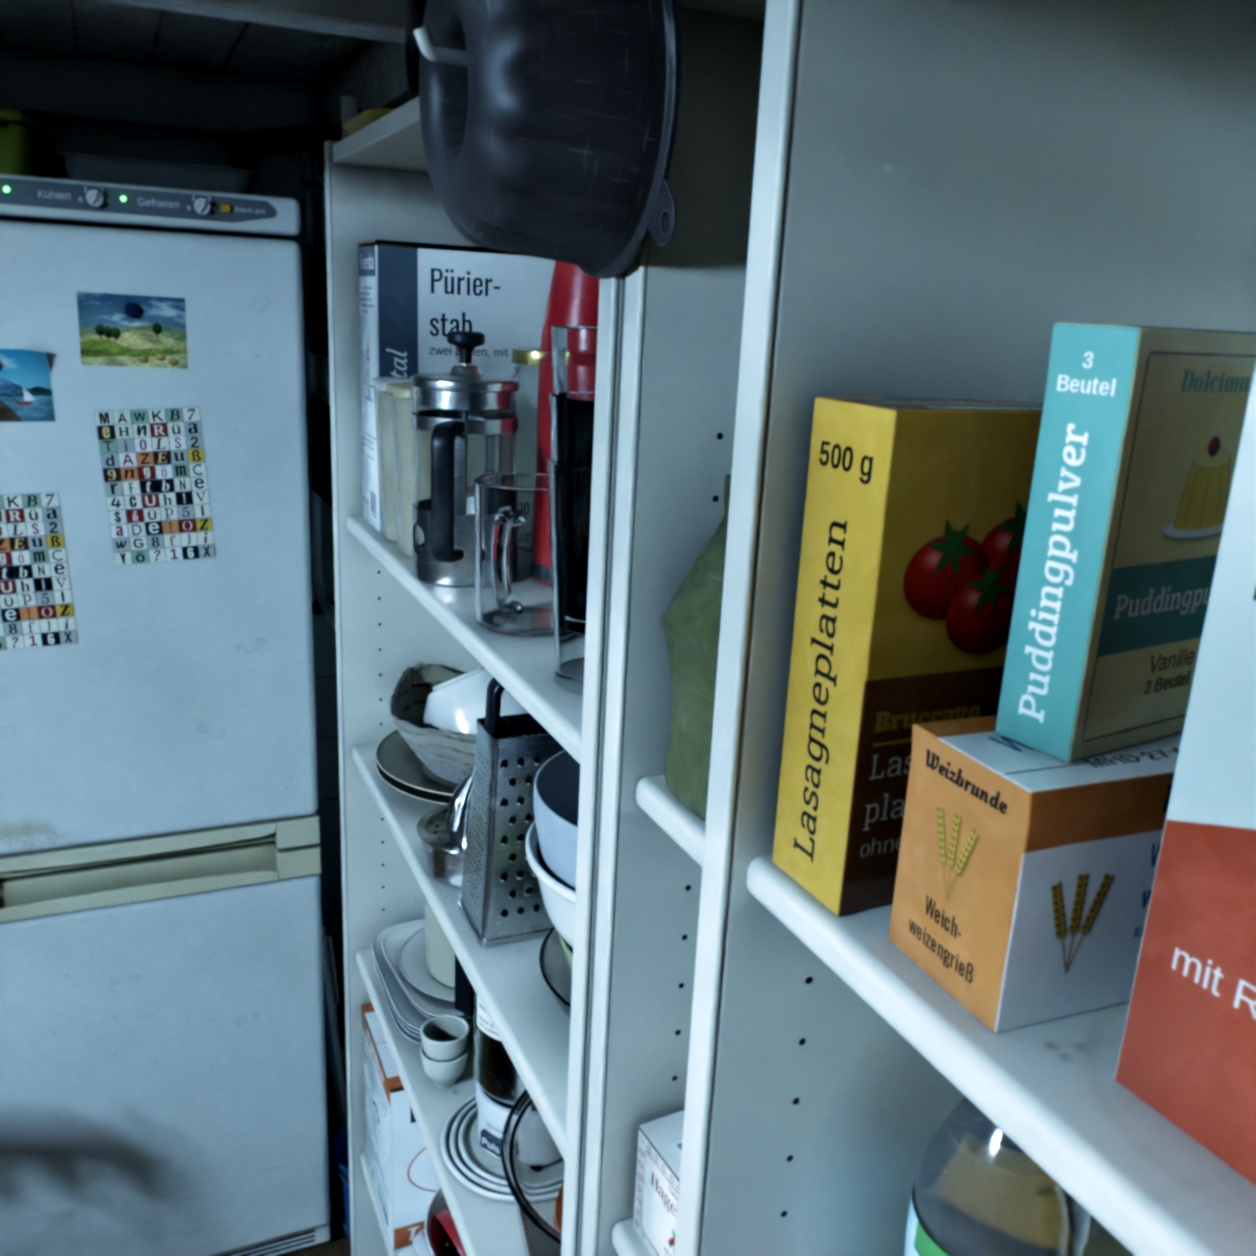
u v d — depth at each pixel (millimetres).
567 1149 711
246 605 1853
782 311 411
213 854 1983
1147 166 460
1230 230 488
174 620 1814
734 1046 501
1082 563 349
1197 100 462
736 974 490
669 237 489
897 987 390
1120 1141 320
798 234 405
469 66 471
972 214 433
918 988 388
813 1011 515
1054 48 427
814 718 432
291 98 2166
